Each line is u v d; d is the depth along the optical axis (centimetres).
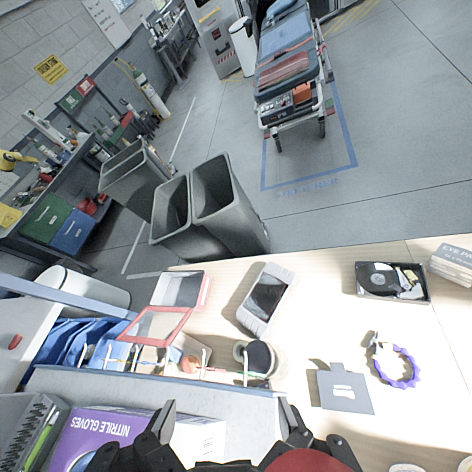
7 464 41.1
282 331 65.0
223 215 109.0
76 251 259.8
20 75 292.7
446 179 155.5
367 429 48.3
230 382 63.8
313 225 179.0
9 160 223.8
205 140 351.2
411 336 53.0
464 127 171.4
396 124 200.3
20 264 259.2
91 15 404.1
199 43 697.0
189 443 26.2
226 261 88.3
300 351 60.4
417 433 45.4
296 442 13.3
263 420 29.6
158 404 36.5
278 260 78.3
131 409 35.5
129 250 273.1
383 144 194.2
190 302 84.3
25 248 247.2
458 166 157.1
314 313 63.9
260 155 264.6
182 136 399.7
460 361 48.1
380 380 51.2
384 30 292.1
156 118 482.1
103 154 350.2
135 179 187.8
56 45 340.6
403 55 248.5
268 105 171.3
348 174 192.4
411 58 240.0
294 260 75.6
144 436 13.8
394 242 65.5
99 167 363.5
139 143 218.4
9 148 268.7
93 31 403.8
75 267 193.8
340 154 209.2
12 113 277.6
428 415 46.0
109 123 396.2
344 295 63.2
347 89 259.6
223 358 68.1
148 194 201.1
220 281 84.1
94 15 410.4
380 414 48.6
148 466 11.6
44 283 173.1
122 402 39.5
